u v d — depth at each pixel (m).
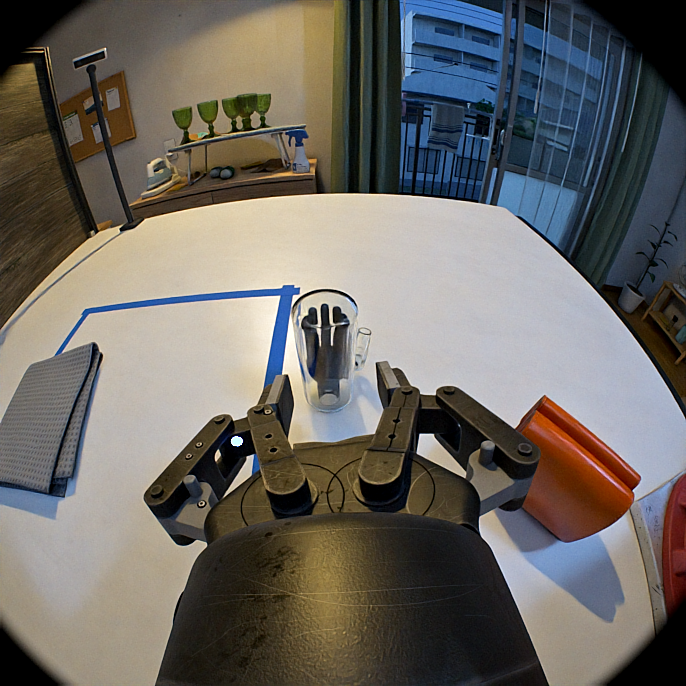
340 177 1.186
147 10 0.532
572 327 0.322
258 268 0.419
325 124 1.174
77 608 0.108
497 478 0.077
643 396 0.231
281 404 0.141
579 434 0.135
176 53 0.775
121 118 0.960
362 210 0.586
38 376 0.253
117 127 0.992
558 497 0.136
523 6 0.544
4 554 0.112
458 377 0.271
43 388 0.240
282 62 0.908
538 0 0.478
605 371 0.265
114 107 0.897
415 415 0.105
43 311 0.394
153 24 0.608
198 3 0.582
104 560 0.144
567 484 0.129
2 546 0.116
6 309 0.384
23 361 0.298
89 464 0.202
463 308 0.346
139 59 0.740
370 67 0.797
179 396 0.261
